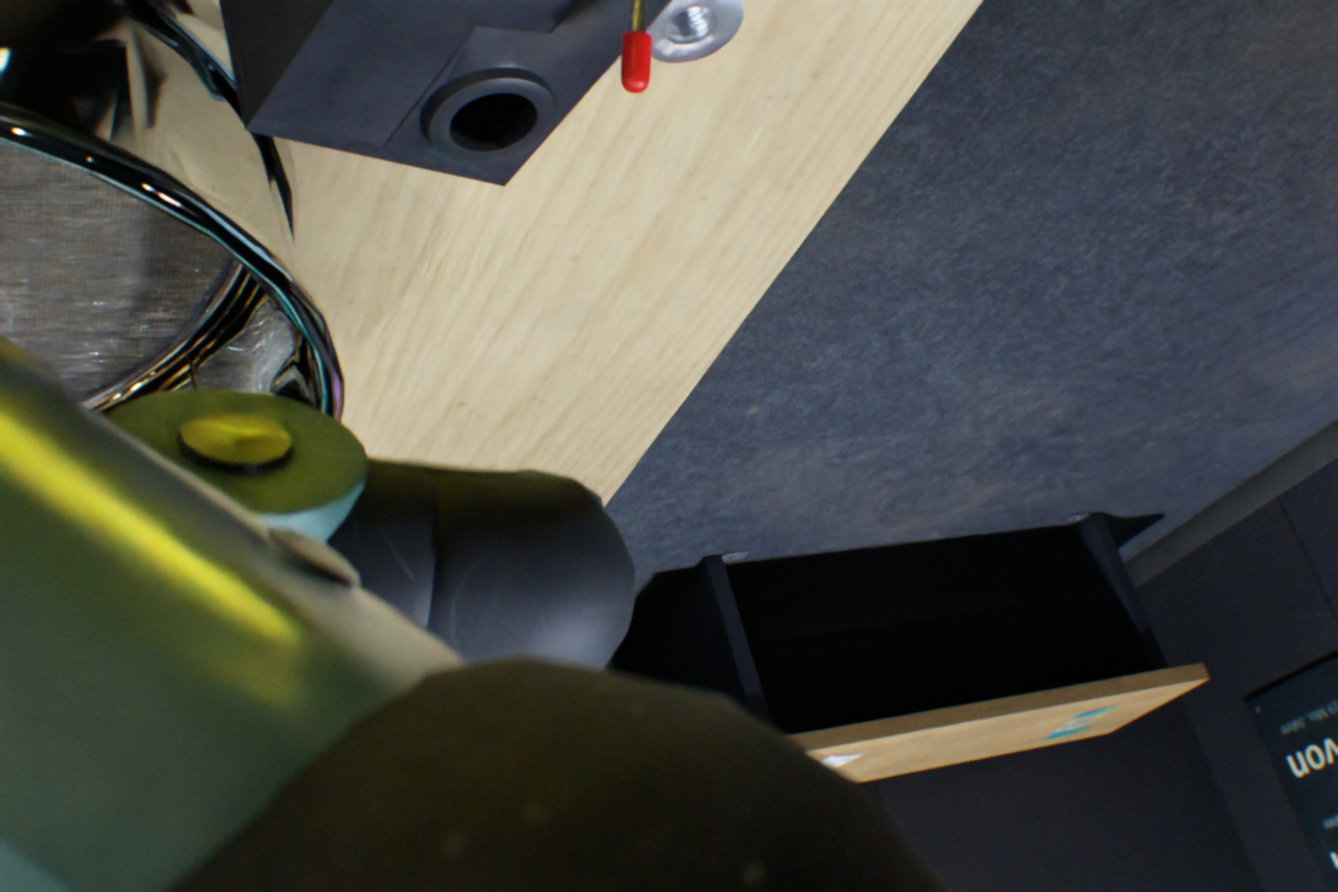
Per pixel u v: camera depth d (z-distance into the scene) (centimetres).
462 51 29.3
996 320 239.0
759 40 42.0
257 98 29.2
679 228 49.7
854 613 356.0
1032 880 337.6
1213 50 185.7
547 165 44.6
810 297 215.3
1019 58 176.1
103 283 43.7
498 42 29.4
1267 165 216.6
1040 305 238.4
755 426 250.9
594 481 66.5
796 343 227.3
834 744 288.1
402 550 6.7
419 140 31.3
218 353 46.7
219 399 7.1
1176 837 357.7
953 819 338.1
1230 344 275.3
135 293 44.6
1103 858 347.3
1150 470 329.6
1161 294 247.1
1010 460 299.5
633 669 327.9
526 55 29.9
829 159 48.4
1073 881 341.3
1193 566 373.5
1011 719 311.0
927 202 200.1
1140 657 333.0
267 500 6.4
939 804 338.7
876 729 293.2
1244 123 203.9
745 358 227.2
